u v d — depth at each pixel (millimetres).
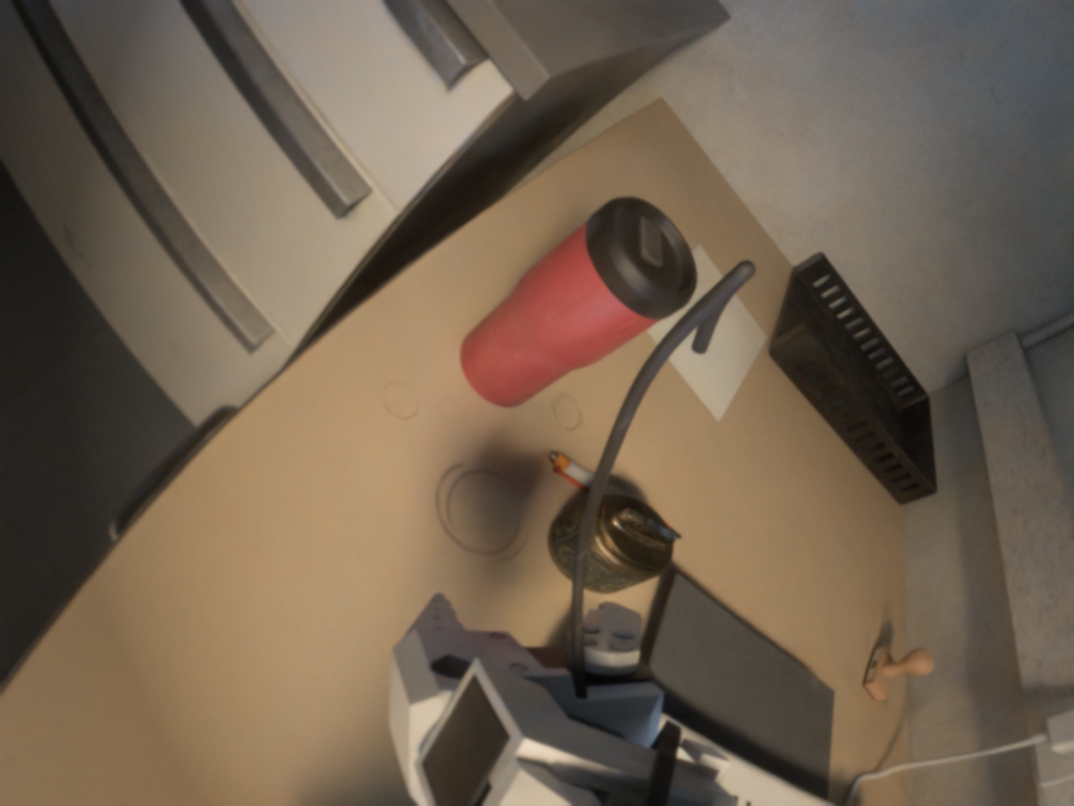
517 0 379
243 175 422
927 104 924
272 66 368
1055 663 607
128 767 125
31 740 92
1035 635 647
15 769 81
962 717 664
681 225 794
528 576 379
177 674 166
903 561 901
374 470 314
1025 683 608
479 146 470
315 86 385
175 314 506
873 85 910
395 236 507
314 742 210
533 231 538
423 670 120
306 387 294
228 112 389
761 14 855
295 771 193
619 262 348
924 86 909
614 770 102
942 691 706
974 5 842
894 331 1140
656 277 381
